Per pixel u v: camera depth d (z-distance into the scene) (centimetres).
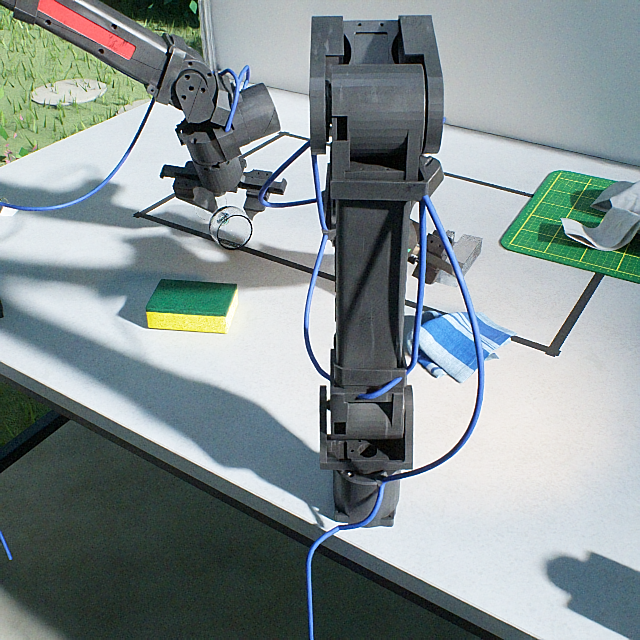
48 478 174.1
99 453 180.4
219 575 152.3
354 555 67.3
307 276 102.0
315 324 93.1
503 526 67.7
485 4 129.6
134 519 164.2
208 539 159.6
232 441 77.0
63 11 77.4
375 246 53.4
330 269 103.4
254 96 89.8
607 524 67.6
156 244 109.6
